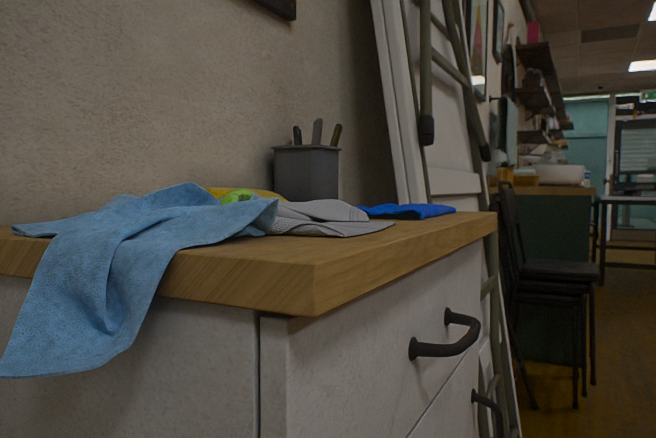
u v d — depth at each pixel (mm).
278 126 856
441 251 458
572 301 2058
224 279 267
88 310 302
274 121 845
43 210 488
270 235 372
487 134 2679
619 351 2777
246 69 771
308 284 244
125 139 572
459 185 1288
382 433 392
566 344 2545
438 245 447
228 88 733
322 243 321
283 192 795
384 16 956
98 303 294
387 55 953
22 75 466
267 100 824
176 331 292
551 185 3086
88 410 331
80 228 322
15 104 461
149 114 602
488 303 1508
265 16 811
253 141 793
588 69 6989
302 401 276
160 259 280
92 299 294
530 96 3609
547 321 2579
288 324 260
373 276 309
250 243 319
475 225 599
